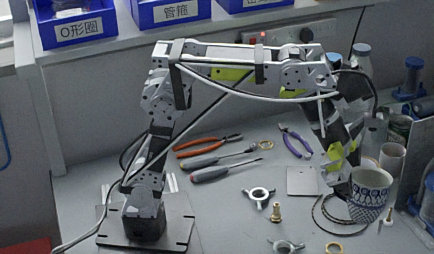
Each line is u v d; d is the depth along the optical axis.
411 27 1.692
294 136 1.507
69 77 1.359
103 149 1.519
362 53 1.473
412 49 1.747
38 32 1.043
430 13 1.689
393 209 1.250
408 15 1.659
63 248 1.185
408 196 1.243
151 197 1.080
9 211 1.513
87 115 1.439
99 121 1.464
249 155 1.451
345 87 0.899
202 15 1.049
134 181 1.066
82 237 1.170
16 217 1.534
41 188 1.512
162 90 0.929
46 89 1.279
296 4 1.111
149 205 1.093
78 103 1.409
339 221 1.229
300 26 1.497
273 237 1.196
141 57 1.405
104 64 1.376
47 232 1.608
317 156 1.437
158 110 0.950
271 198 1.305
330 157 0.934
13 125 1.371
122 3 1.152
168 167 1.419
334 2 1.121
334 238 1.185
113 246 1.146
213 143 1.502
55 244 1.646
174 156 1.458
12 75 1.296
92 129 1.469
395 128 1.352
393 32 1.675
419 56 1.777
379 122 0.940
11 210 1.514
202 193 1.329
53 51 0.965
